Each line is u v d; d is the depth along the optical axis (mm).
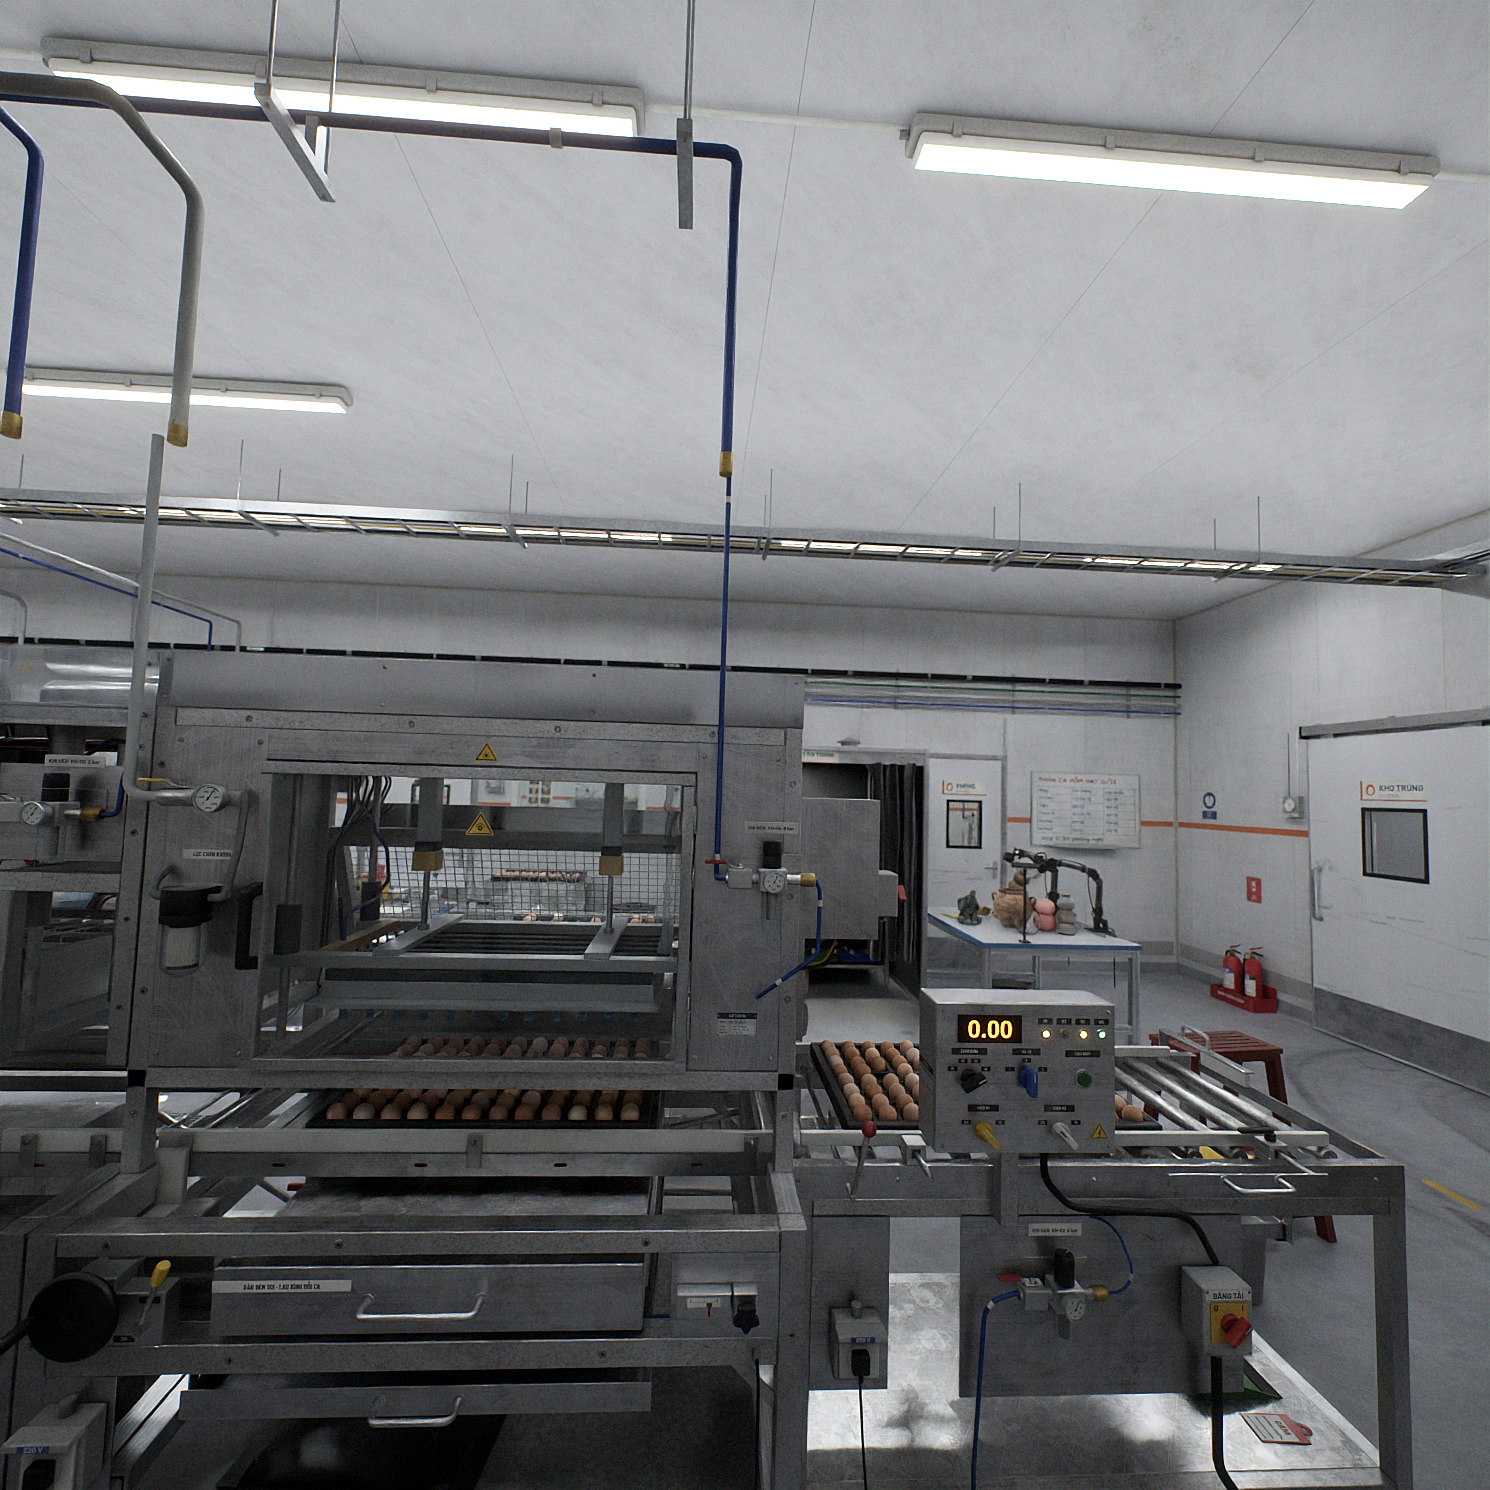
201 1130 1461
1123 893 6801
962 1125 1382
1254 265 2378
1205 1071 2133
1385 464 3721
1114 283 2480
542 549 5467
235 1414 1193
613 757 1490
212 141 2030
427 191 2180
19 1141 1436
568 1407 1225
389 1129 1488
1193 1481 1492
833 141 1972
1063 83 1793
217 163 2102
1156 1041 3052
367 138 2006
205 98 1801
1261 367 2930
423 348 2972
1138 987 4498
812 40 1709
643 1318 1304
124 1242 1202
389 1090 1642
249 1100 1718
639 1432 1799
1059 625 6928
